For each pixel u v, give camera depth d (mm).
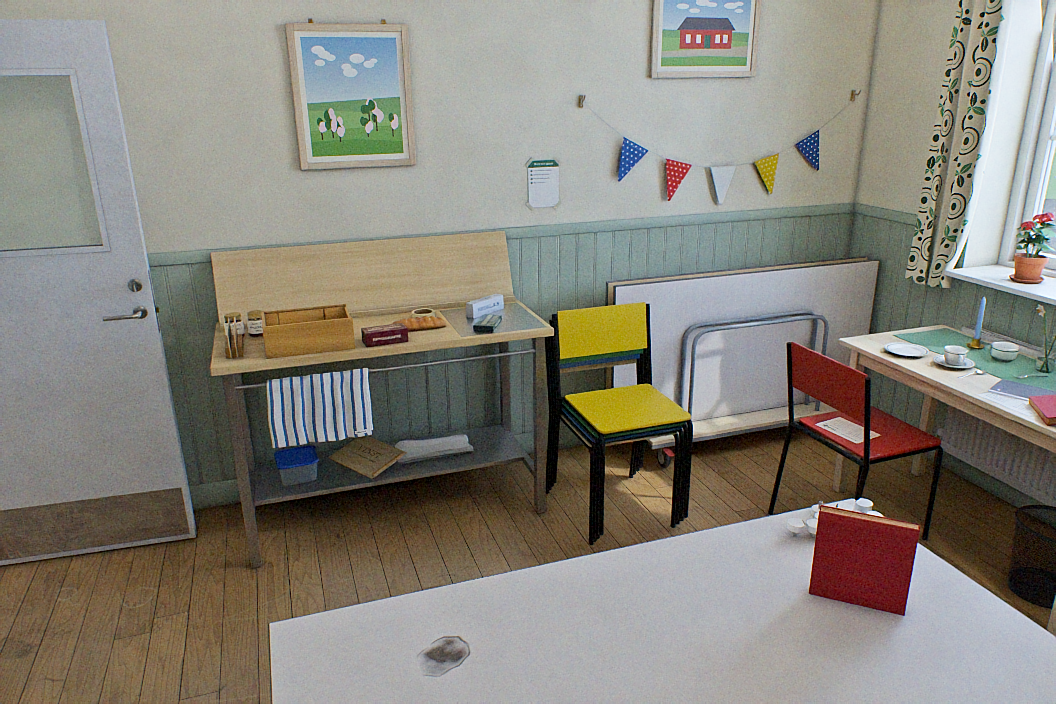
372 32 3120
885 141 3915
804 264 3976
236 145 3097
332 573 3032
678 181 3755
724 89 3715
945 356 3037
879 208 3998
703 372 3875
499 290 3533
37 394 2925
